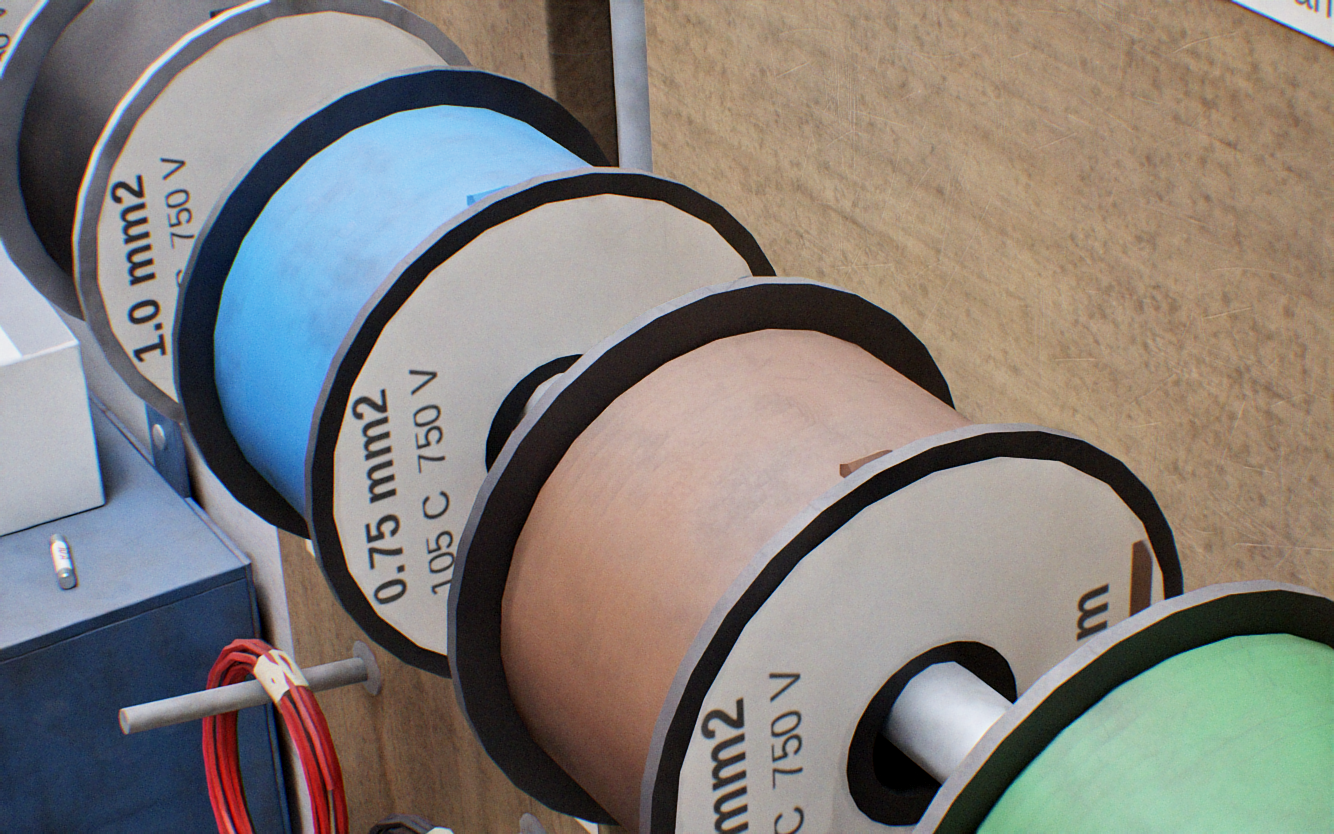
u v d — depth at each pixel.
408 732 0.883
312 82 0.589
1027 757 0.366
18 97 0.618
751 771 0.416
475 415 0.505
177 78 0.572
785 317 0.464
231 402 0.537
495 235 0.492
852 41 0.549
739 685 0.408
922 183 0.543
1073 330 0.515
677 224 0.512
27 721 1.002
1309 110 0.441
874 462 0.408
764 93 0.583
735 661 0.406
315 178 0.528
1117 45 0.478
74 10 0.617
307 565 0.918
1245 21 0.448
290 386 0.513
